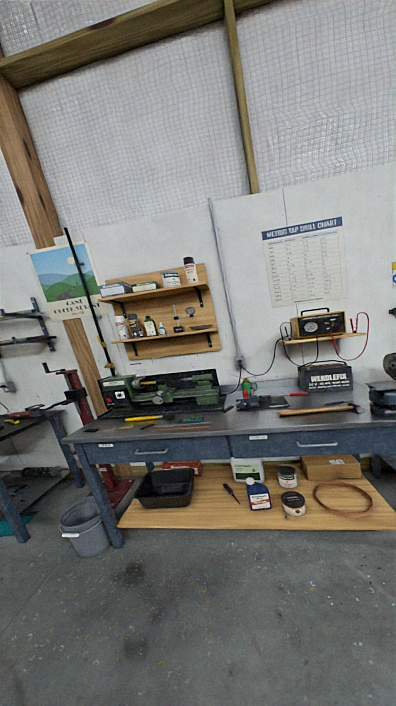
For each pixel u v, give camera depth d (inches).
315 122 50.23
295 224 52.38
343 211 50.58
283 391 56.81
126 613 38.02
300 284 55.46
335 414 38.67
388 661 29.17
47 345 68.57
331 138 51.08
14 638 36.49
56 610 39.78
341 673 28.66
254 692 28.00
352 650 30.53
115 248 58.76
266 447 38.88
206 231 55.07
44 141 58.80
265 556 44.72
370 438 36.14
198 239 55.75
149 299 60.25
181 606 38.05
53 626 37.47
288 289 56.09
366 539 45.61
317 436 37.18
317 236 52.39
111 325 64.37
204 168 55.79
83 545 48.01
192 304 59.18
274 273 55.54
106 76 53.61
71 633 36.23
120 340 60.09
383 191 48.77
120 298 55.88
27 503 60.11
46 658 33.59
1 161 61.00
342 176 48.98
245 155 53.01
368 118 49.44
